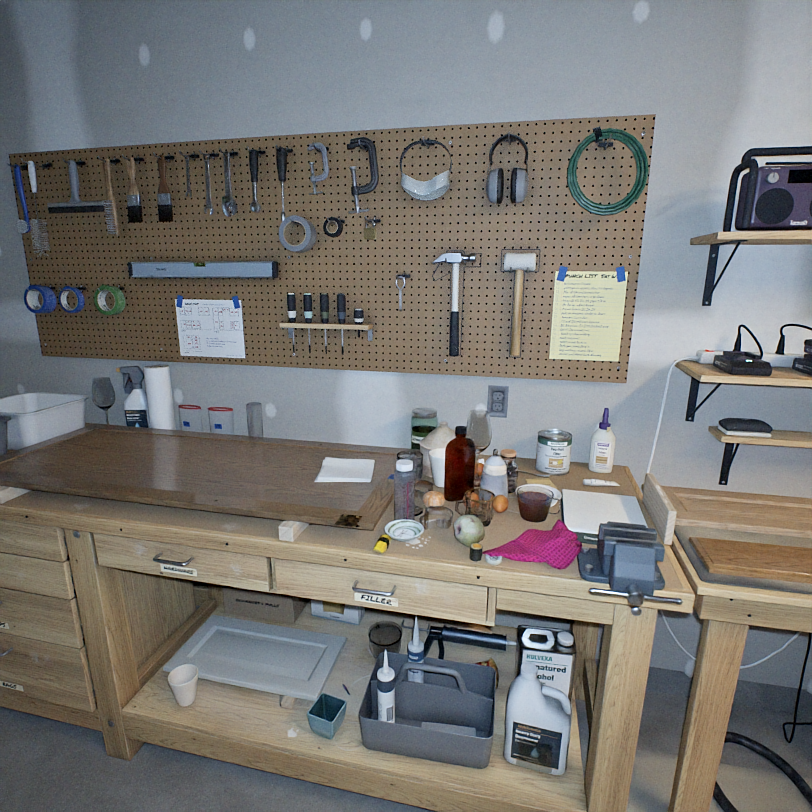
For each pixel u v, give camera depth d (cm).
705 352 153.5
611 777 123.8
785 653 177.3
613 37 145.1
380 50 159.5
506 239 162.5
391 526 127.6
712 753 133.5
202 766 162.0
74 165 184.8
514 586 111.5
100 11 176.1
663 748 168.9
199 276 186.0
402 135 161.8
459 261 163.6
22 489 148.0
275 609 198.3
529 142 154.3
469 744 137.3
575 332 164.6
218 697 163.2
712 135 145.5
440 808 138.4
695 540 132.8
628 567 97.0
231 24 167.5
